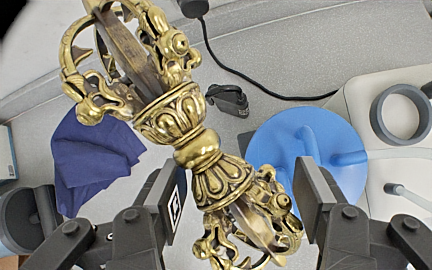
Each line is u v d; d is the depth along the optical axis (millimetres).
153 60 81
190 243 423
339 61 400
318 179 93
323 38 403
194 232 422
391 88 216
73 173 418
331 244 65
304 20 405
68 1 259
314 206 86
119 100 84
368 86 233
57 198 426
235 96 327
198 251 96
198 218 422
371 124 231
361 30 397
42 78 386
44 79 386
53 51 340
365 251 62
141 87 95
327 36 402
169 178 95
